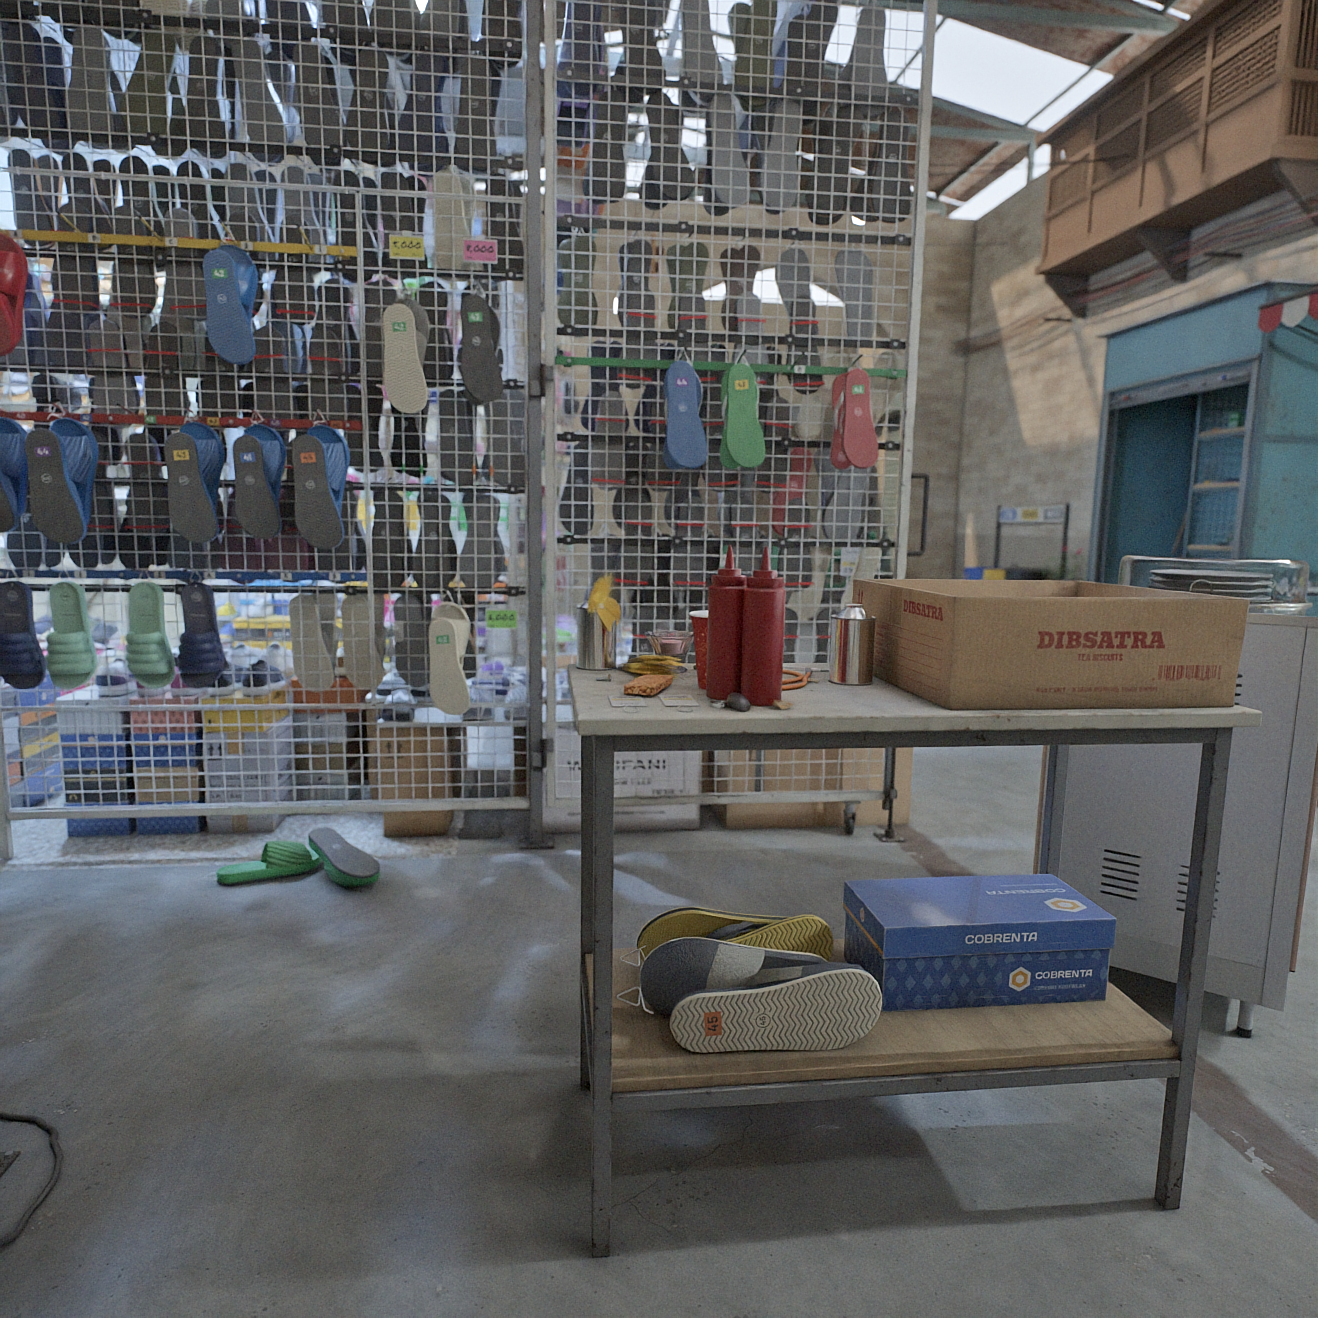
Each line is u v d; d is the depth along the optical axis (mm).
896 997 1417
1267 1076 1710
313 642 2738
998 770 3857
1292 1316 1186
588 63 2587
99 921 2285
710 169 2678
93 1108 1564
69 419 2476
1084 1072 1314
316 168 6676
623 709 1184
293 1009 1889
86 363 2637
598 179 2650
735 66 2755
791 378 2769
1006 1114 1586
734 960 1368
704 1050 1298
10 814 2663
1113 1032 1372
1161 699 1245
